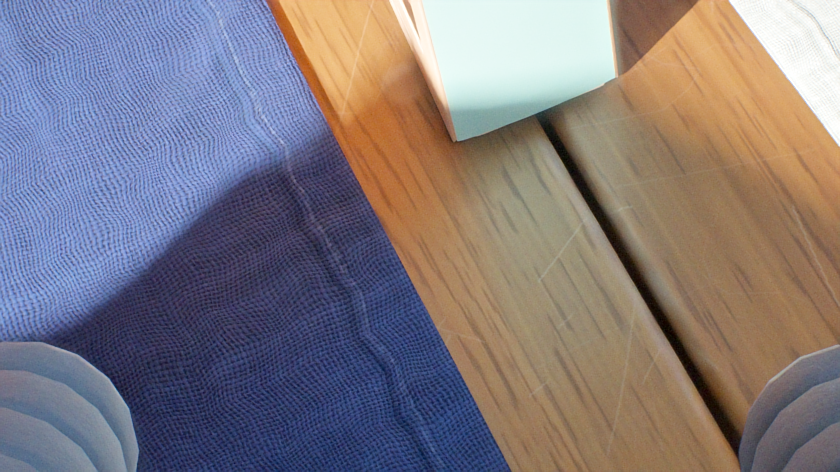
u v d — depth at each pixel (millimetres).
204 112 386
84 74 394
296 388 357
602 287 359
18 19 403
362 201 372
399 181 375
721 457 342
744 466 145
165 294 369
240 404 357
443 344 357
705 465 341
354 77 387
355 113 383
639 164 369
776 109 370
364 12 393
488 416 351
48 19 401
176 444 355
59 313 371
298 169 377
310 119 382
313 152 378
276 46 390
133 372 363
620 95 376
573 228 365
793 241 358
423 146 377
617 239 367
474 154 375
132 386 362
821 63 372
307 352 360
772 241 358
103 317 369
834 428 135
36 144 388
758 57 376
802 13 377
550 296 360
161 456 355
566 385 351
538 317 358
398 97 383
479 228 368
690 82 376
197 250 372
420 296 363
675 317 355
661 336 354
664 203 365
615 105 376
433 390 353
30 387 139
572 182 371
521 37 354
